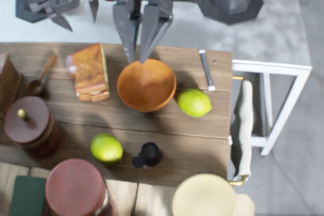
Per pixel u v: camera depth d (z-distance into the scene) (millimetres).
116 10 447
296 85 1007
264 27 995
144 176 682
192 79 783
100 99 755
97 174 465
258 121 1591
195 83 777
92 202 447
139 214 565
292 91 1038
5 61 716
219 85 772
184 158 696
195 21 1014
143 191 584
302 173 1459
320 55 1759
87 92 737
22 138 624
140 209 569
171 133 724
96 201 447
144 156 667
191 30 997
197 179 457
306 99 1634
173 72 794
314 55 1760
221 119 733
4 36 1034
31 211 538
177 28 1003
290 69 944
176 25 1009
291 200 1405
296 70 944
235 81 1698
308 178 1446
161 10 440
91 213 447
